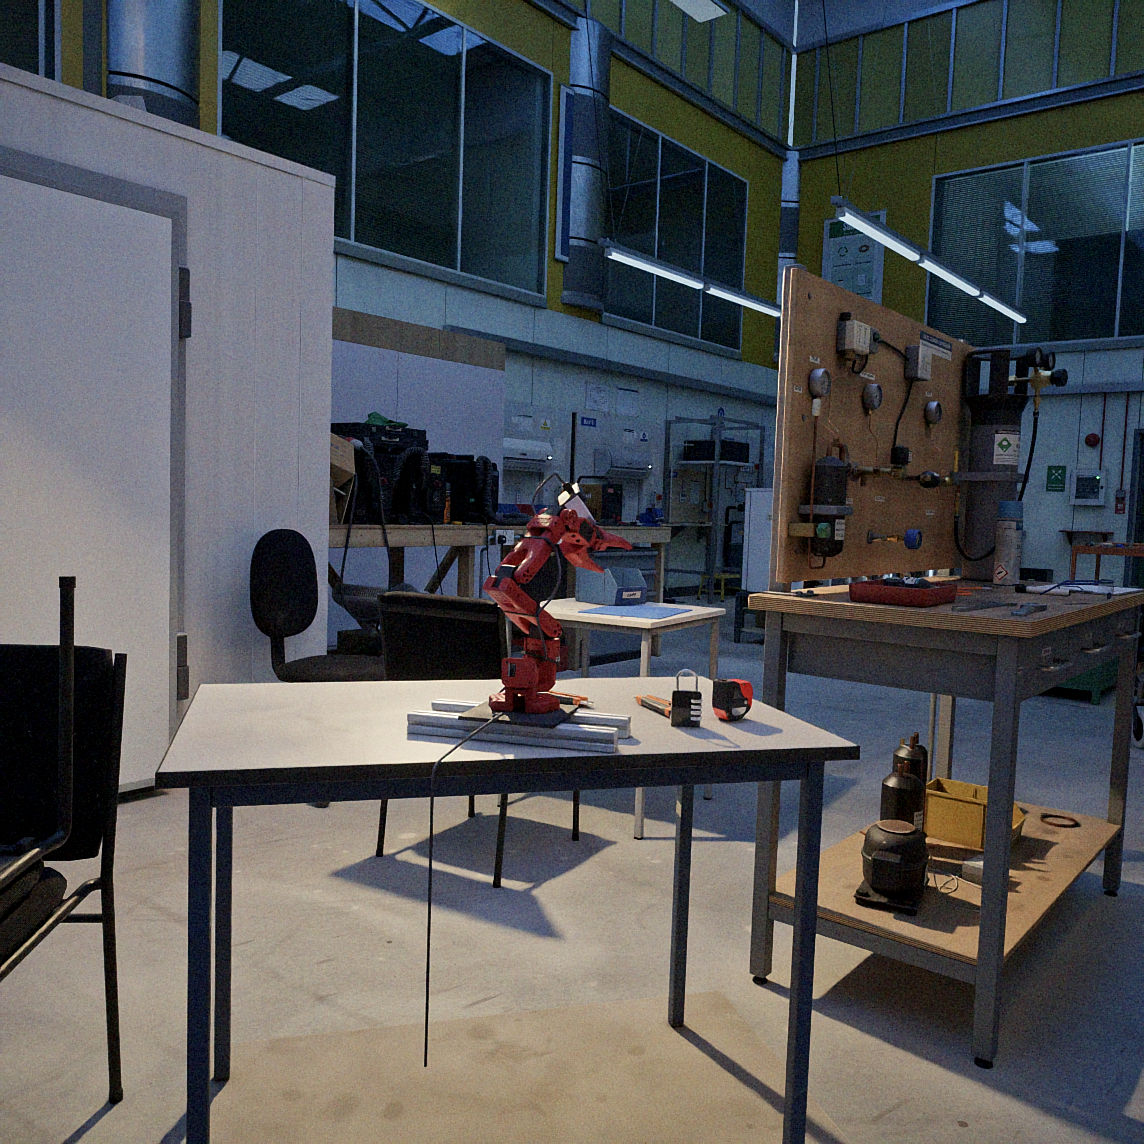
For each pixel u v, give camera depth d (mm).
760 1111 1786
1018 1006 2215
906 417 2692
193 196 3598
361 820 3340
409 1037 1993
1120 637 2612
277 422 3935
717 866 3021
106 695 1704
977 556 2957
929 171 12356
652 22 10972
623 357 10960
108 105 3337
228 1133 1675
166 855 2960
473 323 9150
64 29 6228
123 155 3393
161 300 3386
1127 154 10971
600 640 6685
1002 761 1916
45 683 1687
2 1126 1683
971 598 2316
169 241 3393
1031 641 1981
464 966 2317
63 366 3152
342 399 7081
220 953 1804
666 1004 2159
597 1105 1788
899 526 2708
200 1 6897
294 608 3787
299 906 2624
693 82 11679
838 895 2266
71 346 3167
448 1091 1815
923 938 2050
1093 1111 1830
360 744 1414
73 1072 1845
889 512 2646
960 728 5115
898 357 2619
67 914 1569
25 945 1435
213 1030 2005
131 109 3397
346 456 4957
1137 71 10822
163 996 2134
